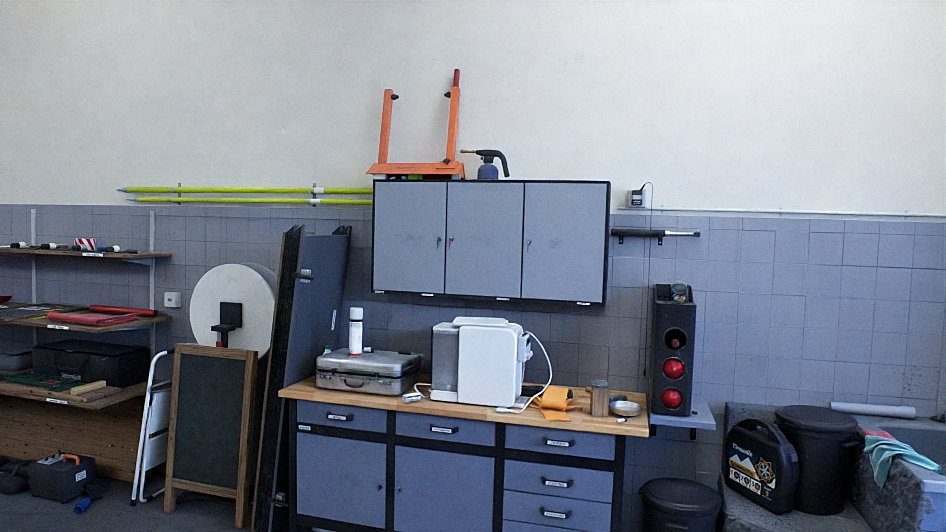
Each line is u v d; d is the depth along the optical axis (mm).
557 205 2890
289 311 2897
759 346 2861
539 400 2770
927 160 2642
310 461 2863
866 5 2674
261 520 3043
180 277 3702
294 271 2879
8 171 4059
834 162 2745
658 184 2955
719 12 2842
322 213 3426
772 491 2455
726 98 2854
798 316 2810
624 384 3036
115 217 3815
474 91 3172
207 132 3611
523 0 3082
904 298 2687
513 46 3107
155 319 3596
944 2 2589
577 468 2533
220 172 3600
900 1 2636
